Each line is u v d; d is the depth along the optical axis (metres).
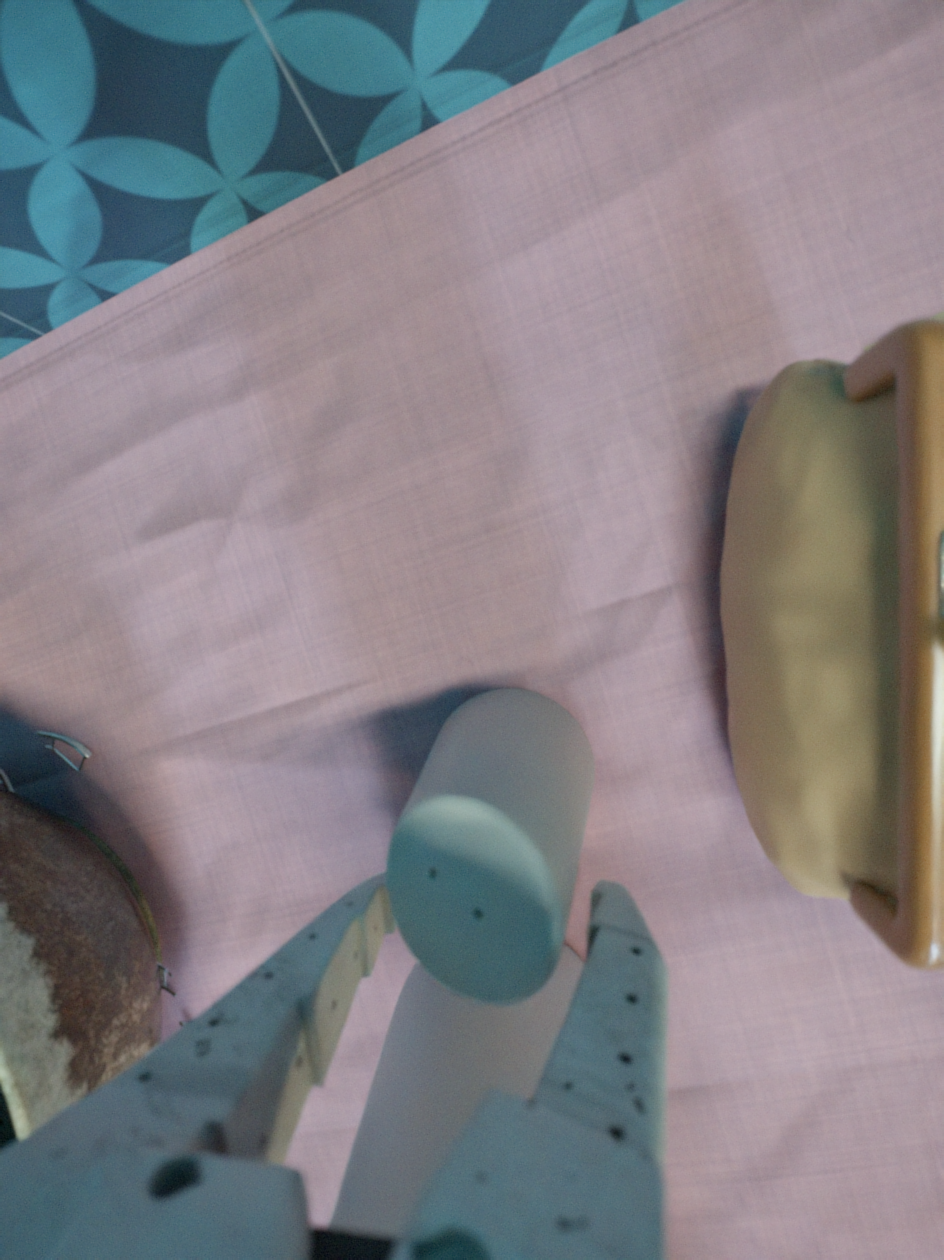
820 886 0.107
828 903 0.149
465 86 0.144
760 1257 0.160
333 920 0.097
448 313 0.157
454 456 0.160
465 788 0.096
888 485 0.081
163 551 0.181
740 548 0.114
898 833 0.083
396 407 0.162
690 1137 0.161
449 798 0.094
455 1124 0.101
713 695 0.151
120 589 0.185
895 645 0.081
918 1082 0.147
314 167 0.154
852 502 0.086
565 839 0.097
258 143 0.142
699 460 0.147
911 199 0.133
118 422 0.180
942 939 0.073
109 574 0.186
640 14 0.139
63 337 0.182
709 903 0.155
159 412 0.177
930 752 0.072
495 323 0.154
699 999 0.158
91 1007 0.137
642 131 0.143
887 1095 0.149
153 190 0.146
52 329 0.182
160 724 0.186
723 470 0.146
